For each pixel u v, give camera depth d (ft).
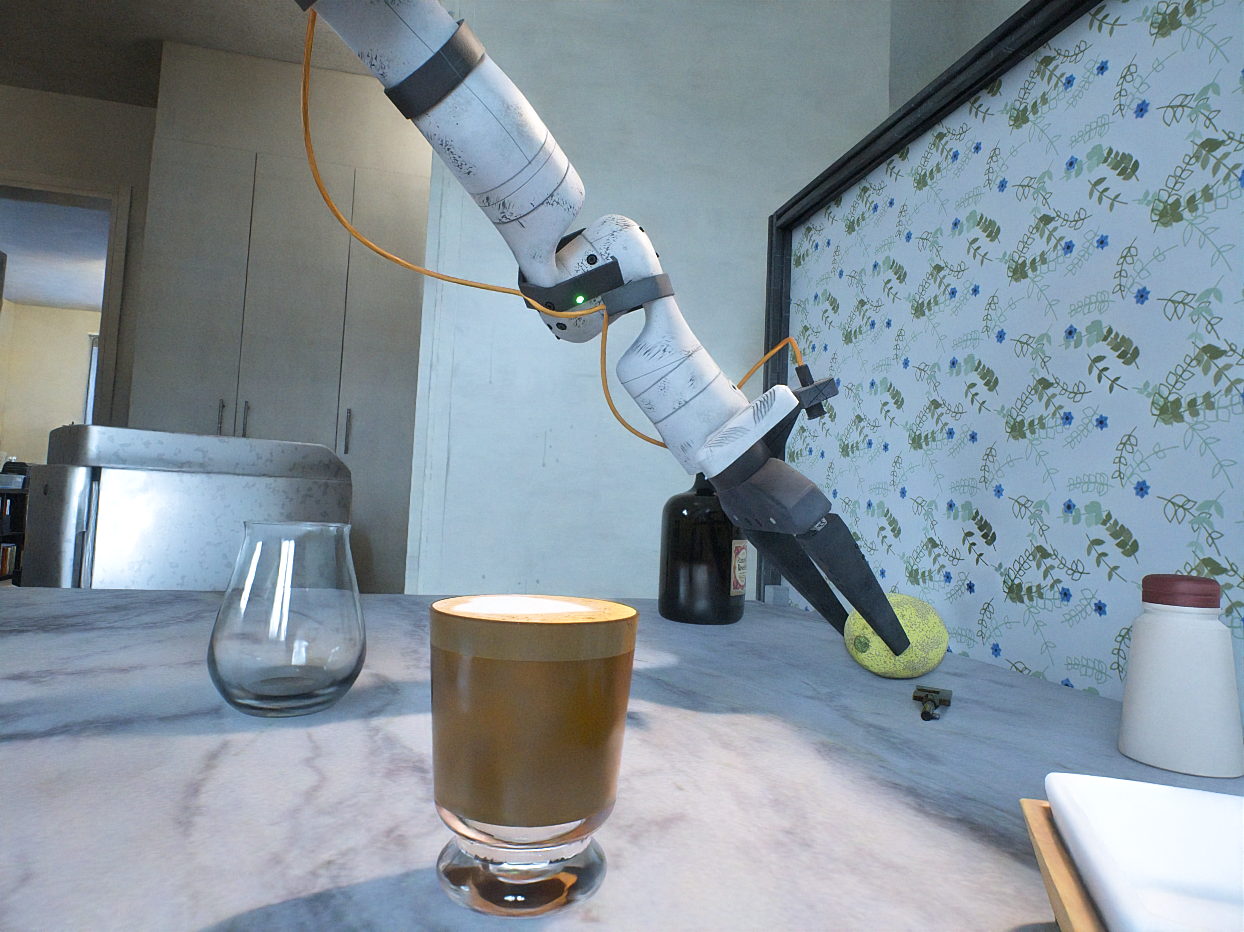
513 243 1.776
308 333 9.227
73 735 1.312
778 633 2.838
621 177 4.943
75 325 23.291
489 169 1.607
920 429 2.822
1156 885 0.779
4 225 15.860
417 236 9.623
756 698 1.815
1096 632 2.031
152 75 9.827
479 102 1.543
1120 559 1.973
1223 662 1.391
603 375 1.955
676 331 1.903
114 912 0.773
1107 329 2.054
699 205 4.988
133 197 10.558
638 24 5.015
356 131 9.551
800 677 2.076
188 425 8.833
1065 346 2.189
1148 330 1.934
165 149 8.907
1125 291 2.006
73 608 2.648
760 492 1.894
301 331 9.207
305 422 9.170
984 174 2.563
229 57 9.200
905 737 1.542
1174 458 1.845
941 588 2.654
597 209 4.914
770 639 2.692
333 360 9.288
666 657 2.274
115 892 0.811
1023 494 2.312
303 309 9.225
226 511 5.932
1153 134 1.950
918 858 0.987
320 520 6.394
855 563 1.877
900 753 1.433
